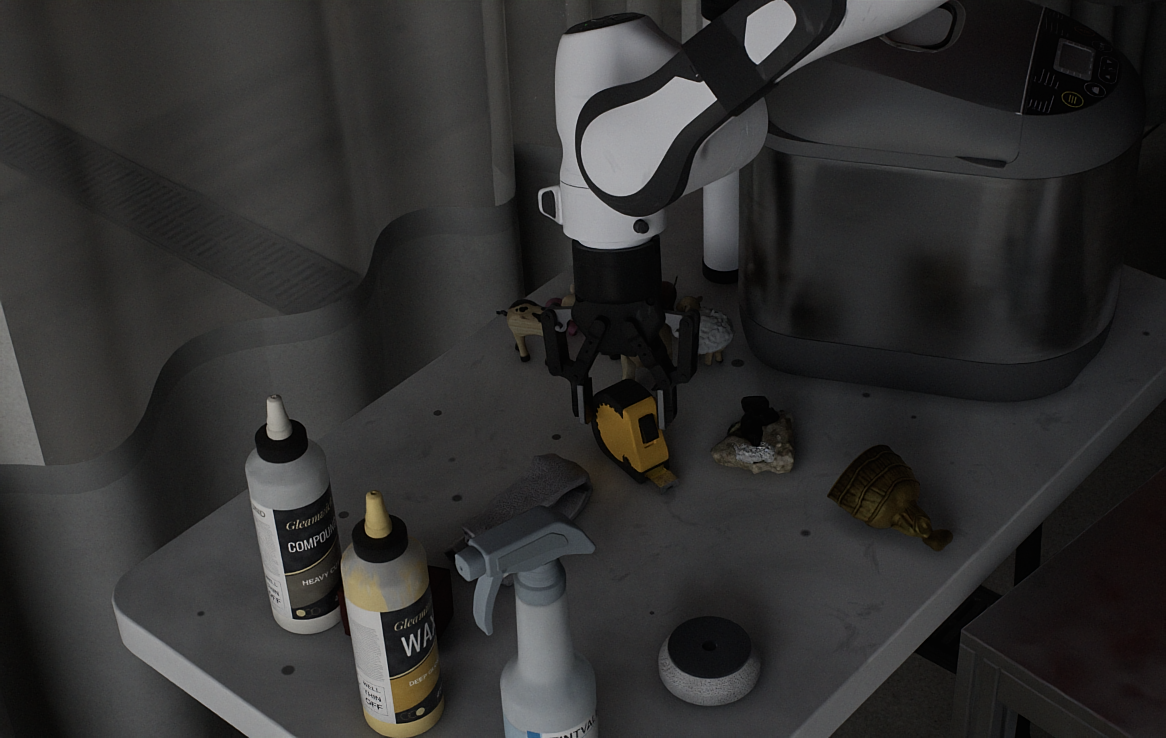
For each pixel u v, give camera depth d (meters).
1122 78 1.651
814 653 1.539
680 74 1.427
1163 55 3.330
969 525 1.645
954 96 1.604
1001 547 1.654
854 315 1.745
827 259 1.717
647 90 1.445
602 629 1.573
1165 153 3.472
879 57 1.635
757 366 1.834
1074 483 1.731
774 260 1.740
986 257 1.667
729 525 1.662
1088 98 1.622
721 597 1.594
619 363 1.850
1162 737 1.481
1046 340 1.718
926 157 1.627
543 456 1.679
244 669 1.560
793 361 1.801
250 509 1.714
